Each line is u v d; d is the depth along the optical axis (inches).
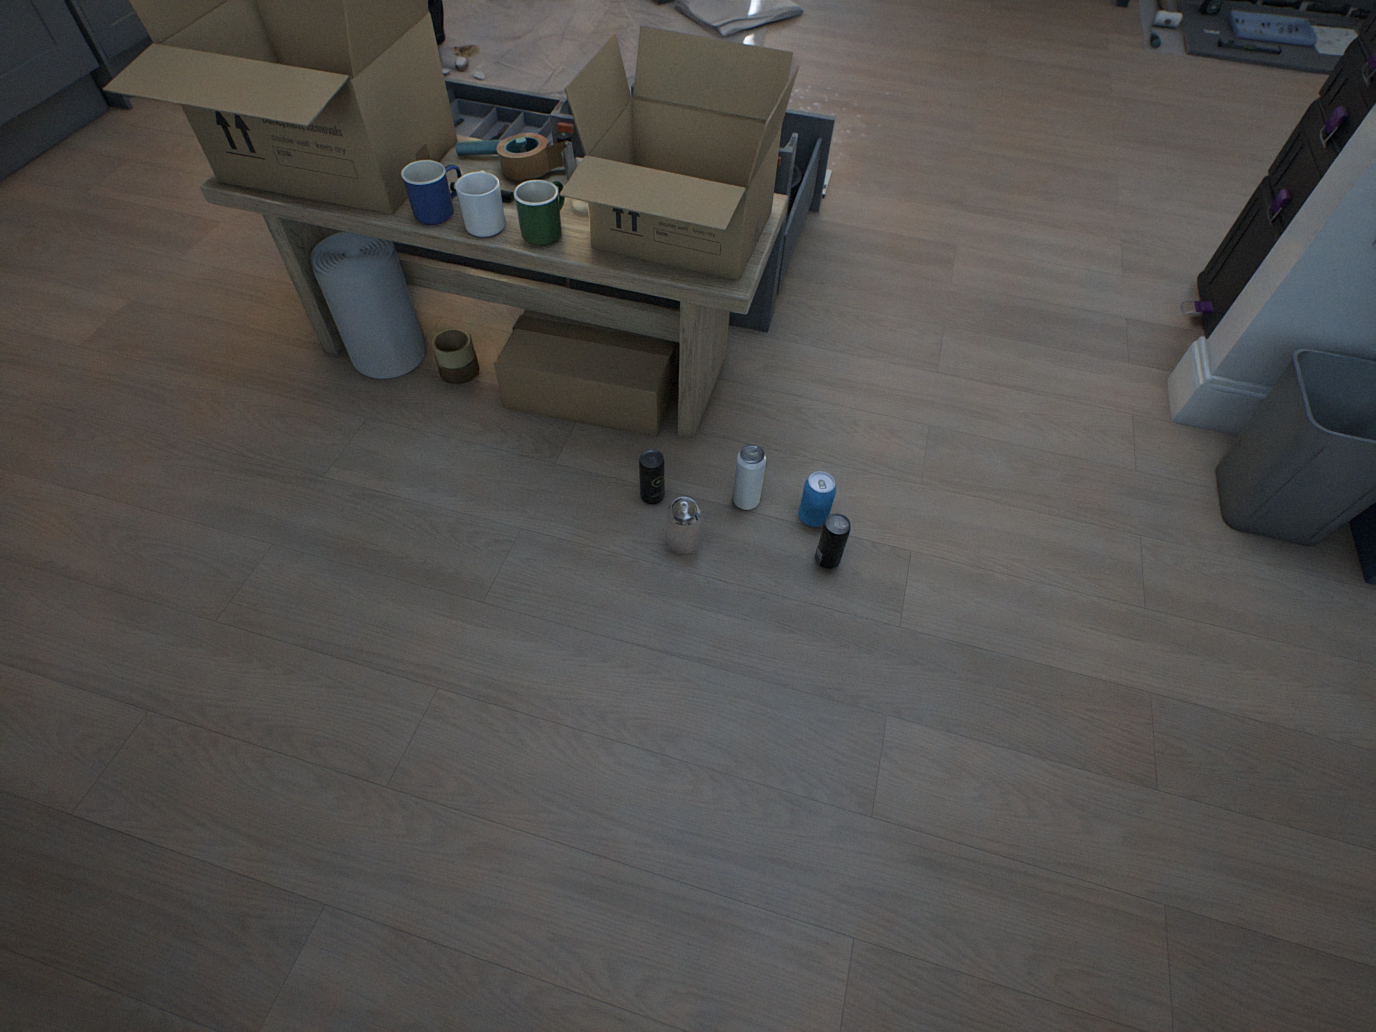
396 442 71.43
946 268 89.05
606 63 55.75
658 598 62.32
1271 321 65.86
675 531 62.23
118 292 83.00
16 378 75.08
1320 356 62.44
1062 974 47.37
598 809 52.48
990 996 46.60
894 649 60.14
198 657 58.33
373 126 57.38
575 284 83.06
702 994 46.30
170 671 57.61
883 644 60.37
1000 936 48.52
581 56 117.63
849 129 107.21
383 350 73.43
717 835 51.68
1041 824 52.61
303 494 67.63
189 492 67.45
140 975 46.17
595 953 47.43
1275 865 51.42
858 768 54.57
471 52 117.34
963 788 53.92
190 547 64.11
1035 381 78.31
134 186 94.83
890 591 63.24
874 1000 46.33
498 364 69.73
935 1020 45.81
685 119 59.87
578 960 47.19
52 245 87.53
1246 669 59.86
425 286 74.80
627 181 52.81
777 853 51.10
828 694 57.80
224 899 48.69
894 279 87.61
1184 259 91.21
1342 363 62.35
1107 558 65.70
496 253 60.52
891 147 104.64
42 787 52.45
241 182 63.78
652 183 52.69
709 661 59.16
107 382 75.06
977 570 64.66
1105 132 108.45
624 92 58.60
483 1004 45.73
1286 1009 46.57
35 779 52.75
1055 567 65.03
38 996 45.43
